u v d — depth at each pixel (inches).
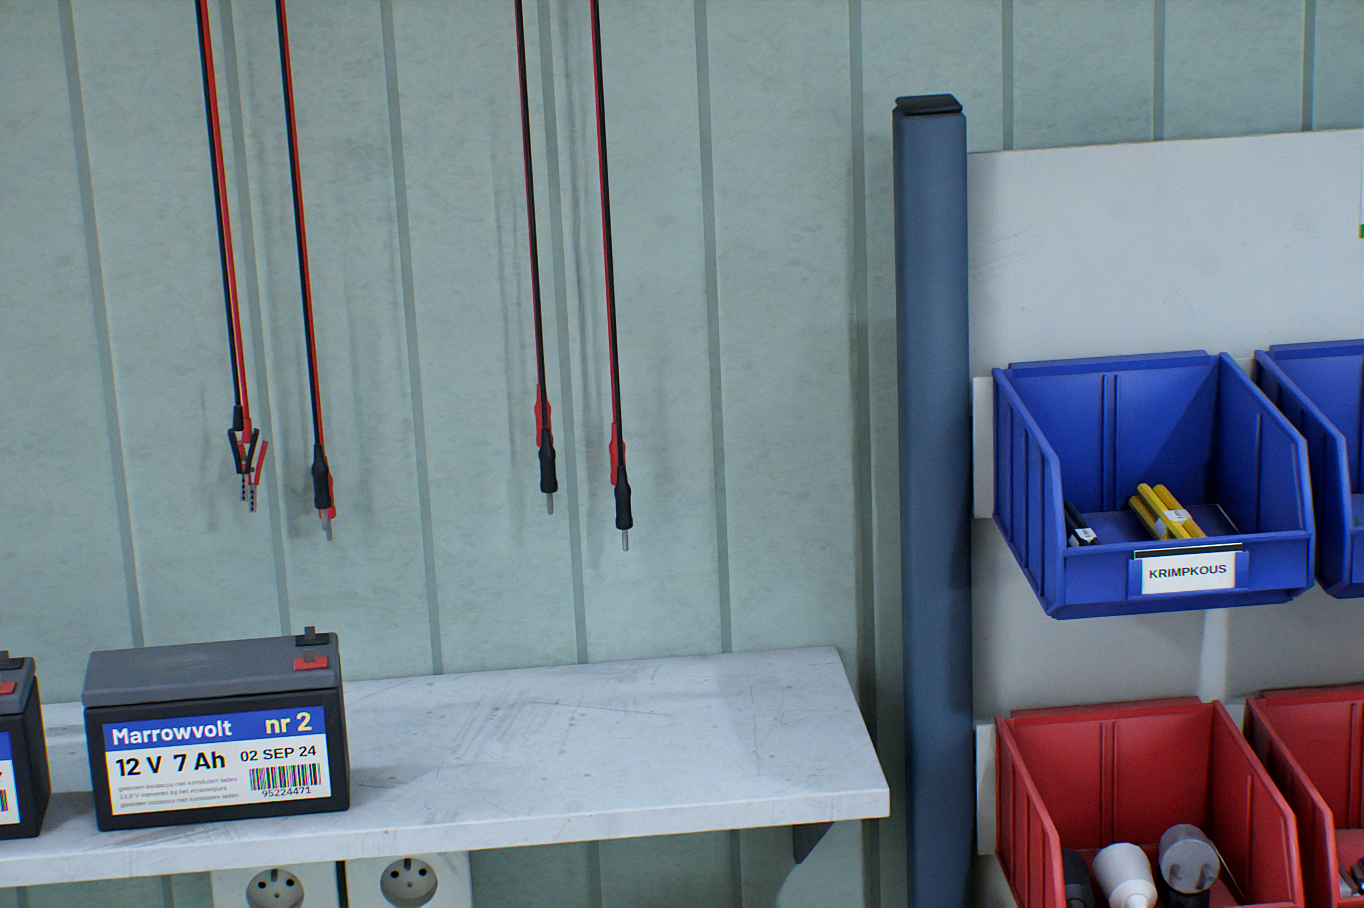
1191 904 70.78
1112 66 72.77
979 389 70.65
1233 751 72.21
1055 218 70.01
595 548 75.77
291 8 70.39
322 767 68.19
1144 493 70.15
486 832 68.02
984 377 70.57
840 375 74.83
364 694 75.27
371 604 75.70
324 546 75.05
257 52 70.66
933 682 73.01
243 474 71.50
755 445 75.24
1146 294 70.87
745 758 70.55
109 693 67.01
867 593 76.95
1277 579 64.75
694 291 73.71
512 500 75.12
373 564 75.34
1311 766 74.71
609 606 76.35
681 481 75.38
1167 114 73.32
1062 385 70.59
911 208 68.86
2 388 72.88
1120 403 70.89
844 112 72.54
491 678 75.91
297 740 67.89
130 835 67.97
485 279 73.10
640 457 75.05
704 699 74.03
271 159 71.57
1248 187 70.20
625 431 74.78
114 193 71.50
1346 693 74.06
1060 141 73.28
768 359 74.50
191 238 72.06
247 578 75.16
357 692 75.41
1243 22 72.70
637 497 75.41
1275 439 66.43
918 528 71.59
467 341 73.60
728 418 74.93
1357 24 73.01
